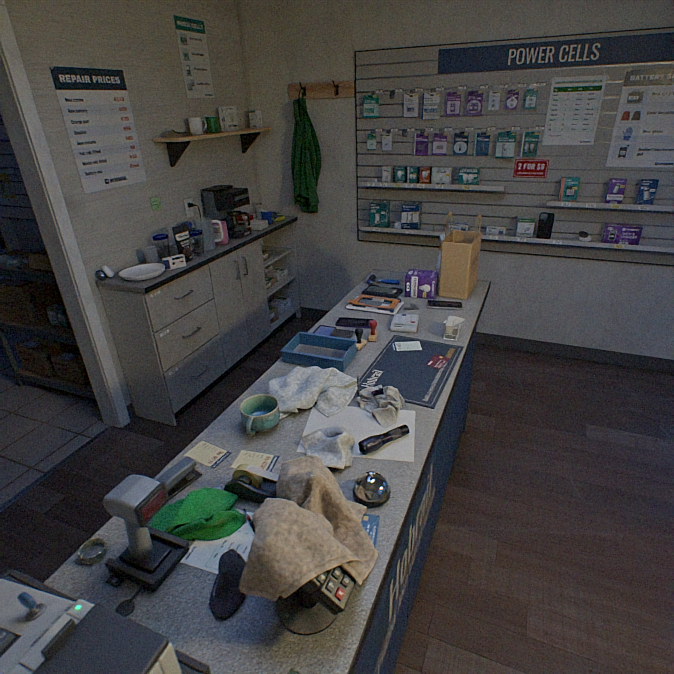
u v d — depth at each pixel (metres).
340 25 2.983
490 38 2.704
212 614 0.805
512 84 2.744
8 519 2.175
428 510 1.635
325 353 1.616
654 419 2.685
